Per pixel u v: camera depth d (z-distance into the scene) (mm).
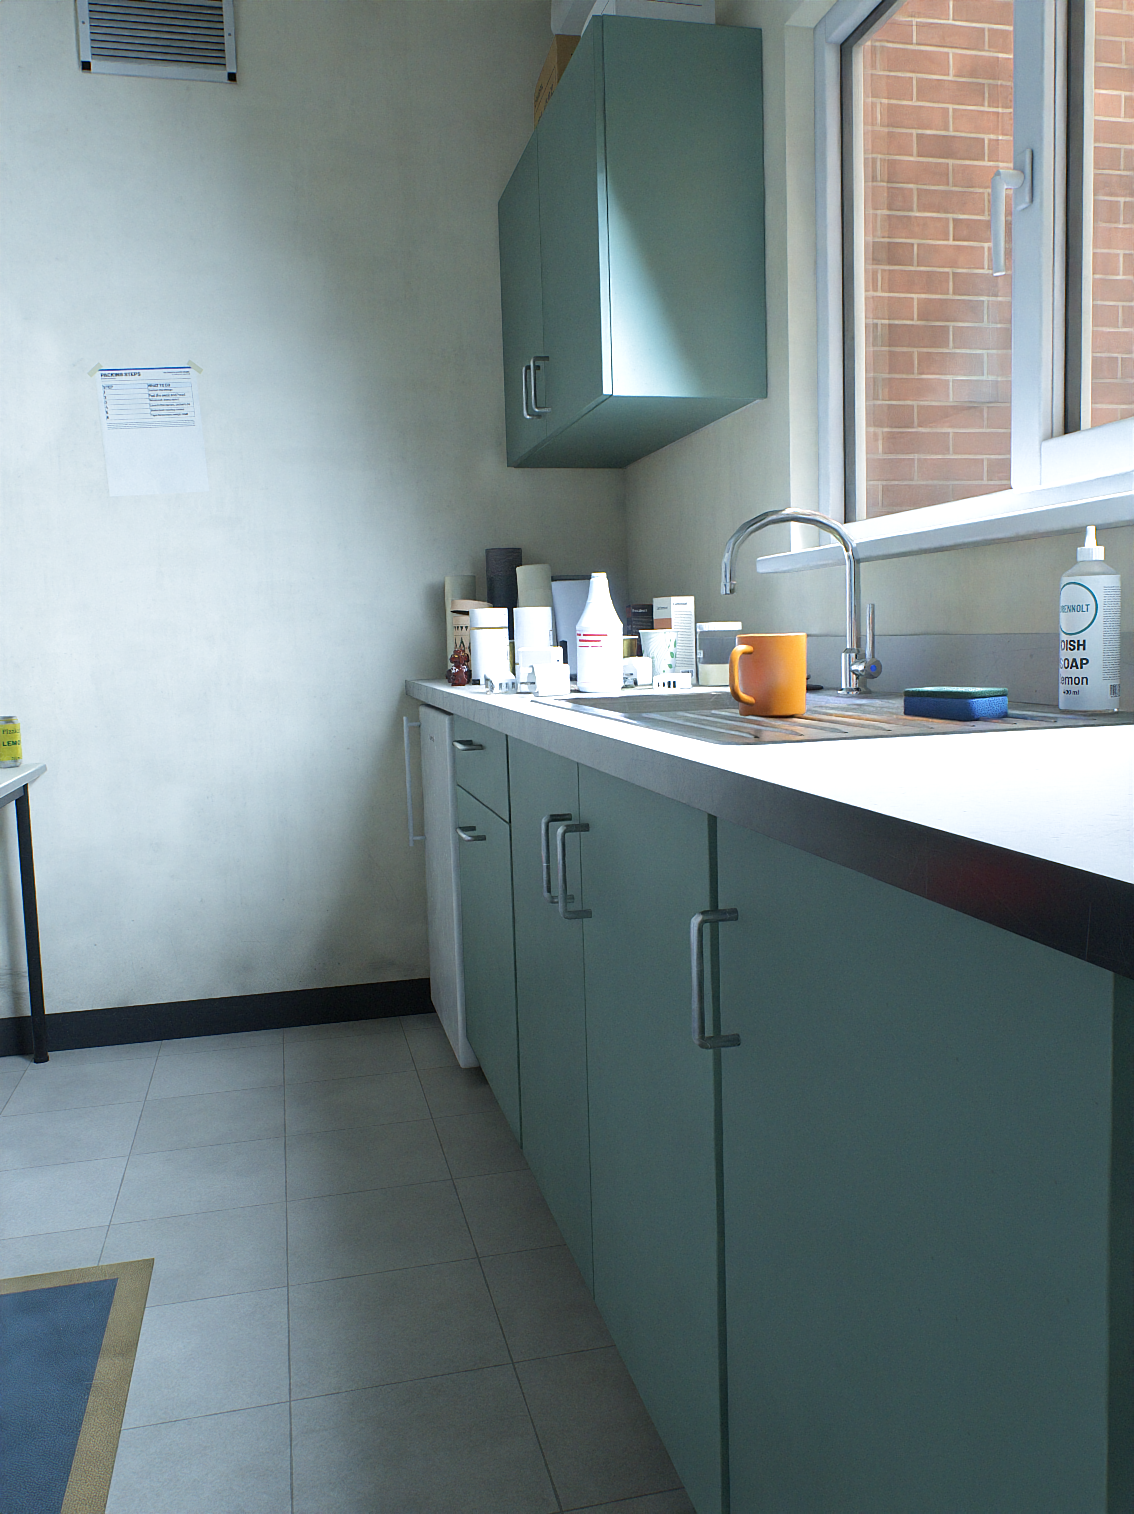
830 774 883
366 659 3217
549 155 2605
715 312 2331
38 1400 1660
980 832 620
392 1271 1979
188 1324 1842
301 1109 2678
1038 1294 639
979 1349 698
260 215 3060
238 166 3038
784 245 2262
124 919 3129
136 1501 1464
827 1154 887
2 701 3016
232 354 3073
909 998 756
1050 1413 634
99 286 2987
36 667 3028
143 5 2945
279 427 3115
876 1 2041
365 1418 1607
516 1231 2099
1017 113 1611
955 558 1752
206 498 3088
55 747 3054
